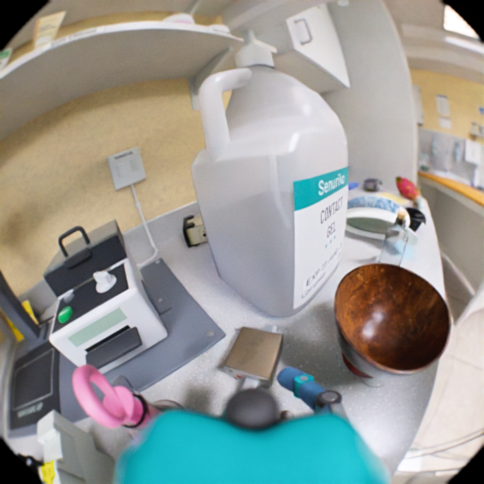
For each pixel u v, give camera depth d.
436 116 0.982
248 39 0.116
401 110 0.394
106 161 0.308
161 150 0.393
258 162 0.119
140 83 0.277
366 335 0.141
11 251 0.161
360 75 0.431
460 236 0.787
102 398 0.106
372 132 0.553
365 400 0.095
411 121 0.385
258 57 0.122
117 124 0.290
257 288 0.192
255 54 0.120
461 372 0.300
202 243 0.412
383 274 0.145
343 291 0.144
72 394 0.094
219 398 0.128
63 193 0.253
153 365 0.155
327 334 0.171
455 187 0.652
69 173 0.250
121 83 0.232
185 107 0.386
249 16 0.084
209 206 0.195
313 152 0.120
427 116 1.104
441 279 0.170
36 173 0.183
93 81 0.164
